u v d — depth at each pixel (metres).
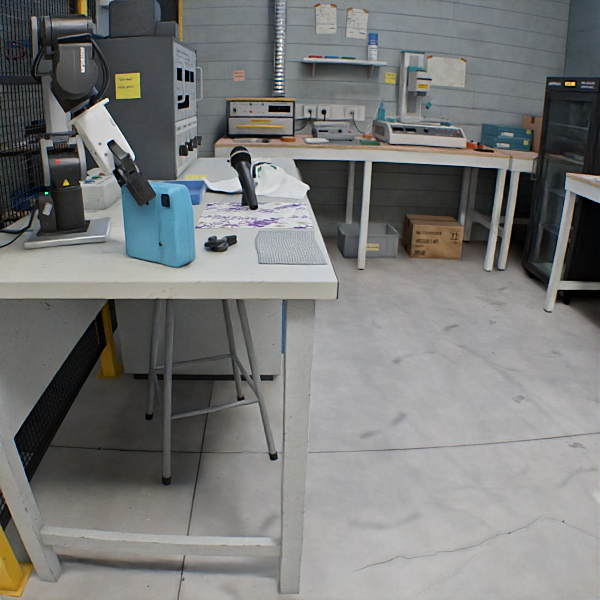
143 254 0.789
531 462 1.463
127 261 0.794
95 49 0.607
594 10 2.826
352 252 3.311
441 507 1.308
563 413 1.701
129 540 0.982
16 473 0.903
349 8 3.124
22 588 1.002
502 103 3.405
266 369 1.882
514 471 1.430
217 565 1.128
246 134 3.047
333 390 1.870
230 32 3.174
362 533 1.231
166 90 1.400
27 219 1.069
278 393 1.847
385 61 3.281
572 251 2.495
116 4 1.324
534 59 3.267
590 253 2.500
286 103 2.976
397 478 1.426
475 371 1.996
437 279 2.993
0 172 3.478
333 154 2.818
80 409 1.705
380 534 1.226
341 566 1.131
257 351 1.850
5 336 0.909
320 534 1.229
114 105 1.409
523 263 3.071
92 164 1.477
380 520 1.272
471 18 3.153
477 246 3.682
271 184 1.329
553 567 1.081
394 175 3.615
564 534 1.177
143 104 1.413
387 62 3.284
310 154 2.814
